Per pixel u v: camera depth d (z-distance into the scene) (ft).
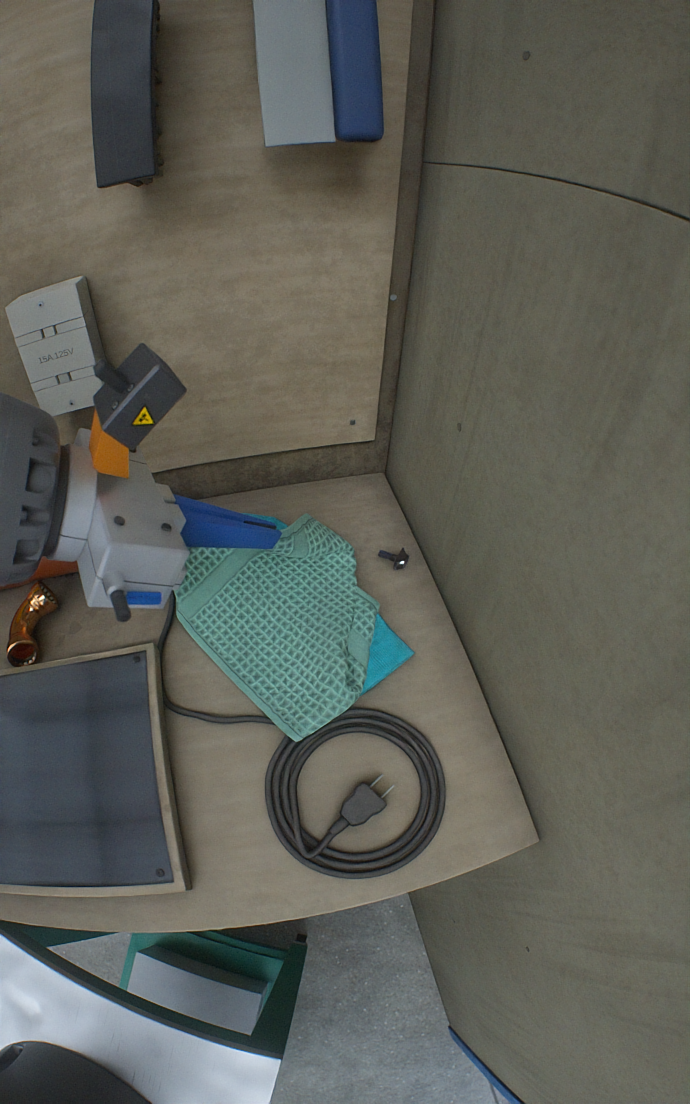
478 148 0.649
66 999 0.697
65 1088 0.343
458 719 1.182
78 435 0.780
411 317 1.272
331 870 0.895
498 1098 1.420
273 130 0.619
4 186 0.575
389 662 1.264
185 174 0.764
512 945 1.118
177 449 1.465
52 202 0.684
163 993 1.570
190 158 0.731
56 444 0.565
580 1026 0.626
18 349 0.890
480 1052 1.402
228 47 0.481
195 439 1.455
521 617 1.001
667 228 0.356
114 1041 0.630
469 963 1.580
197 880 0.862
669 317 0.424
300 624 1.305
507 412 0.902
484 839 0.959
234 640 1.307
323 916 2.764
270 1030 0.894
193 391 1.308
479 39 0.416
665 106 0.222
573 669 0.815
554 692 0.891
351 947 2.590
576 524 0.751
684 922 0.425
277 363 1.313
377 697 1.221
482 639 1.228
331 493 1.755
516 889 1.105
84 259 0.855
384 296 1.205
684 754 0.511
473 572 1.224
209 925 0.788
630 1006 0.474
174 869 0.816
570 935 0.781
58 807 0.860
